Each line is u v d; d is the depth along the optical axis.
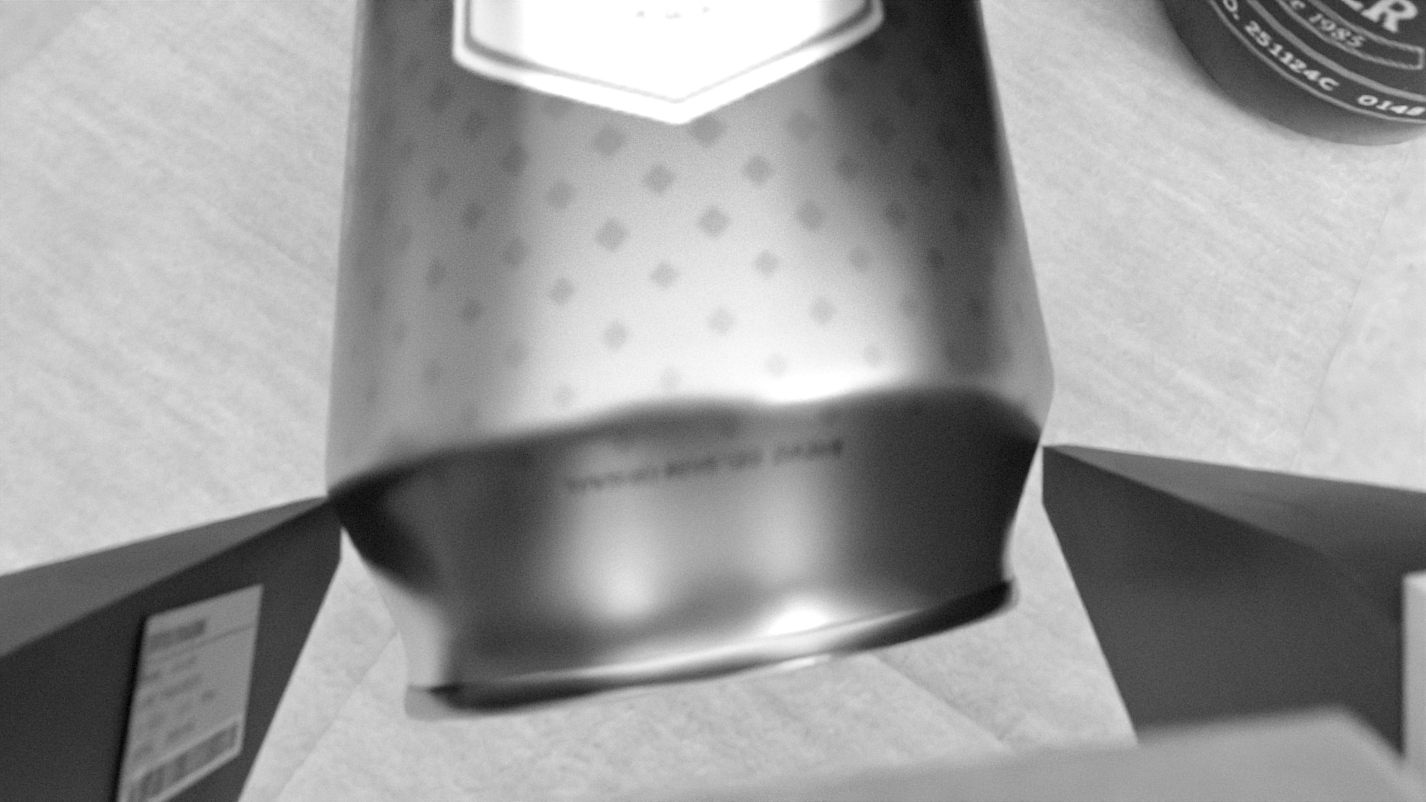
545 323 0.079
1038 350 0.098
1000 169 0.104
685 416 0.077
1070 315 0.150
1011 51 0.167
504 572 0.078
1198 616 0.077
